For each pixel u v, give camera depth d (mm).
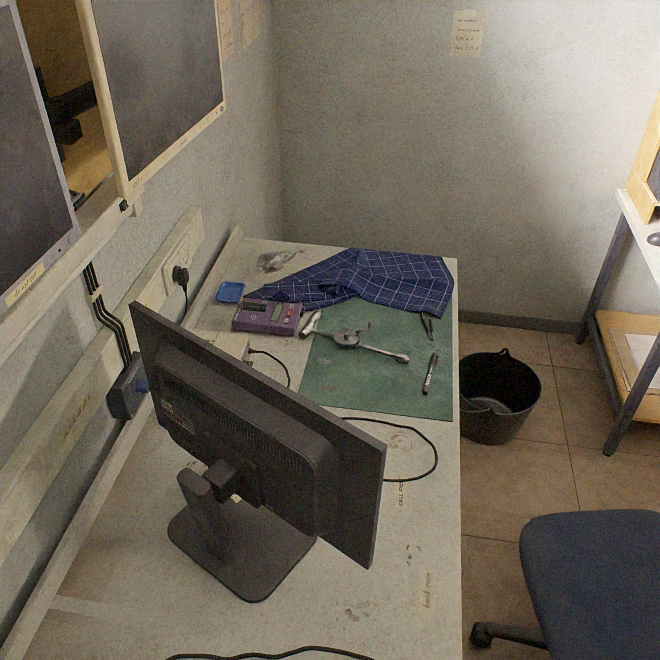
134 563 1035
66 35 874
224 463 942
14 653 885
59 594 989
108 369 1102
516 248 2542
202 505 882
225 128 1712
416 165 2376
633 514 1501
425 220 2525
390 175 2420
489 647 1654
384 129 2302
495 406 2399
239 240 1856
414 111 2240
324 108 2286
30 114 601
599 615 1304
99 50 720
